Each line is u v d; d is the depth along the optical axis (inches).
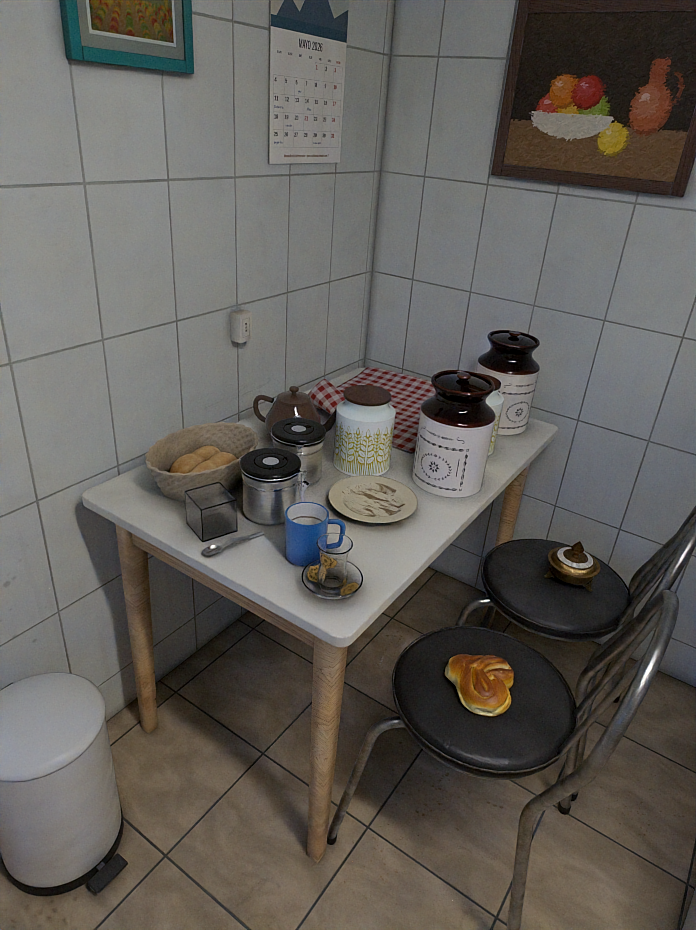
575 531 80.69
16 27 40.24
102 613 63.18
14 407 48.42
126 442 58.63
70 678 53.75
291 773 65.14
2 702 51.00
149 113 49.78
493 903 55.54
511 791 65.01
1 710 50.23
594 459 75.86
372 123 73.53
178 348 60.22
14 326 46.38
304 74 61.86
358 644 81.59
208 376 64.71
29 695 51.57
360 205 76.78
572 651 83.11
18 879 53.22
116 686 68.45
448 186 73.92
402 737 69.78
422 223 77.35
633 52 58.98
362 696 74.32
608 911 55.62
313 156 66.73
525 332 75.01
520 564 67.27
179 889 54.79
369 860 58.02
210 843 58.38
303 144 64.91
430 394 78.04
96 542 59.55
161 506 53.08
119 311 53.41
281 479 49.48
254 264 64.96
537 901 55.94
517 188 69.73
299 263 70.85
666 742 71.60
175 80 50.72
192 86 52.18
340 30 63.99
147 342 56.90
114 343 54.05
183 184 54.60
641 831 62.23
